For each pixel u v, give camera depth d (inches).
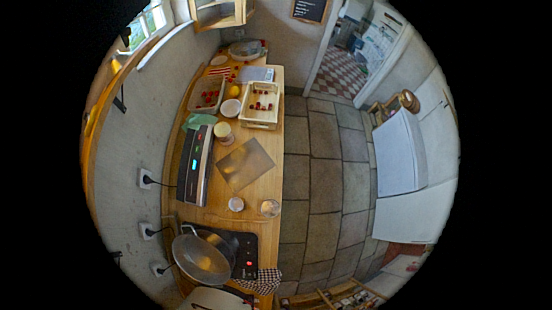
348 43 101.24
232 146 26.71
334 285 40.62
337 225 54.20
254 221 22.44
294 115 69.74
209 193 23.77
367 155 65.86
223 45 38.54
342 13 58.80
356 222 54.50
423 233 12.31
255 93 29.87
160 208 19.54
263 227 22.57
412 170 32.98
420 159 31.05
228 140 24.88
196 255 17.18
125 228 7.24
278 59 50.78
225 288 15.10
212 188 24.10
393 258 40.96
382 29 41.23
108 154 6.72
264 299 16.01
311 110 71.47
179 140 26.41
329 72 83.75
